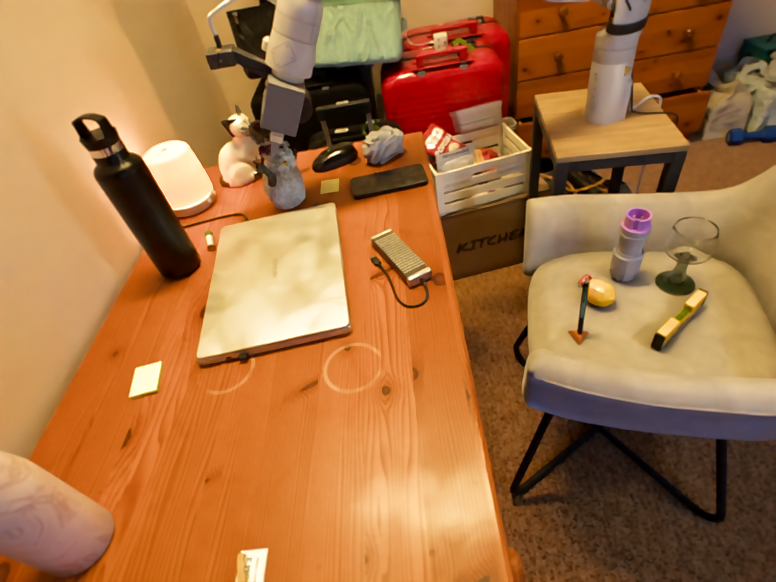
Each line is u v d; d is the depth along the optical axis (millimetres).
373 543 445
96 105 833
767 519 1059
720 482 961
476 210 1568
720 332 865
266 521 476
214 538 471
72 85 778
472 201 1543
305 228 810
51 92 729
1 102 635
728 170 2002
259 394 592
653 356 851
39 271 659
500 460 1250
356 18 1472
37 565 432
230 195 972
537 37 1840
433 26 1908
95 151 632
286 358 628
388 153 954
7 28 662
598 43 1040
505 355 1491
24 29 693
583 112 1204
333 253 747
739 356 825
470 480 474
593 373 718
